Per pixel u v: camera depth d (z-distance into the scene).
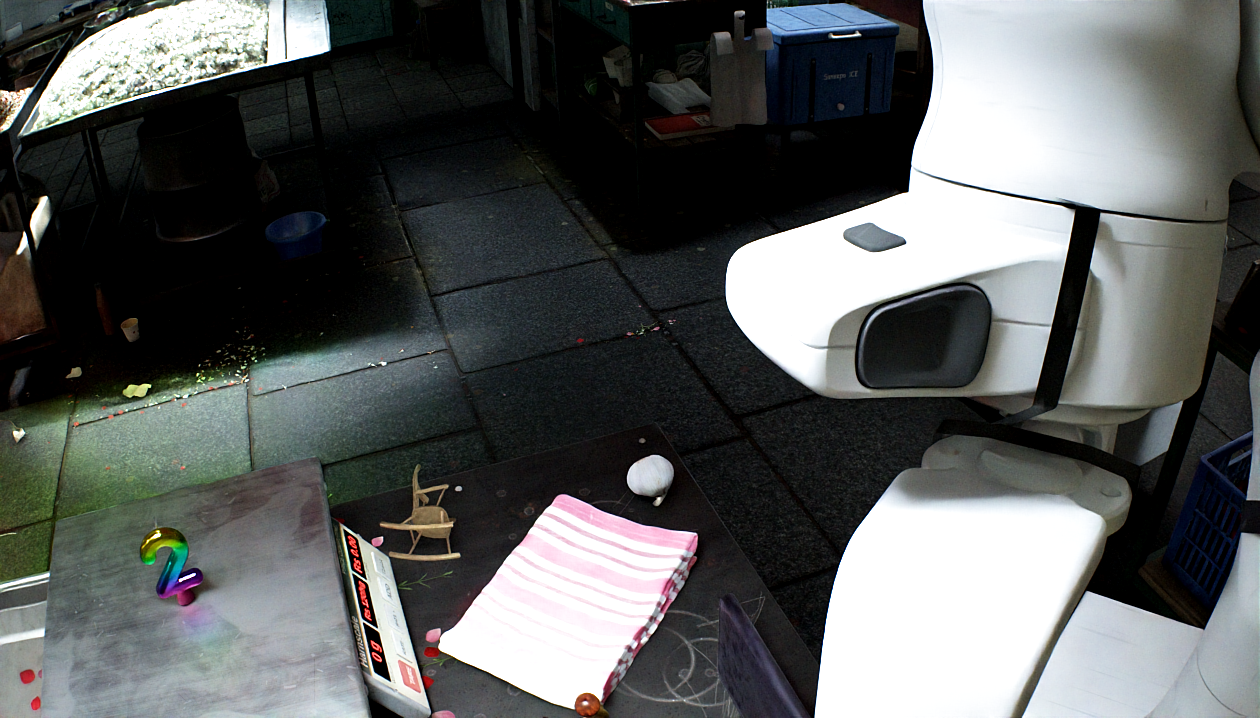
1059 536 0.211
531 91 4.658
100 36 3.040
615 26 3.430
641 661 0.869
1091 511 0.241
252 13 3.150
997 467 0.262
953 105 0.223
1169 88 0.191
